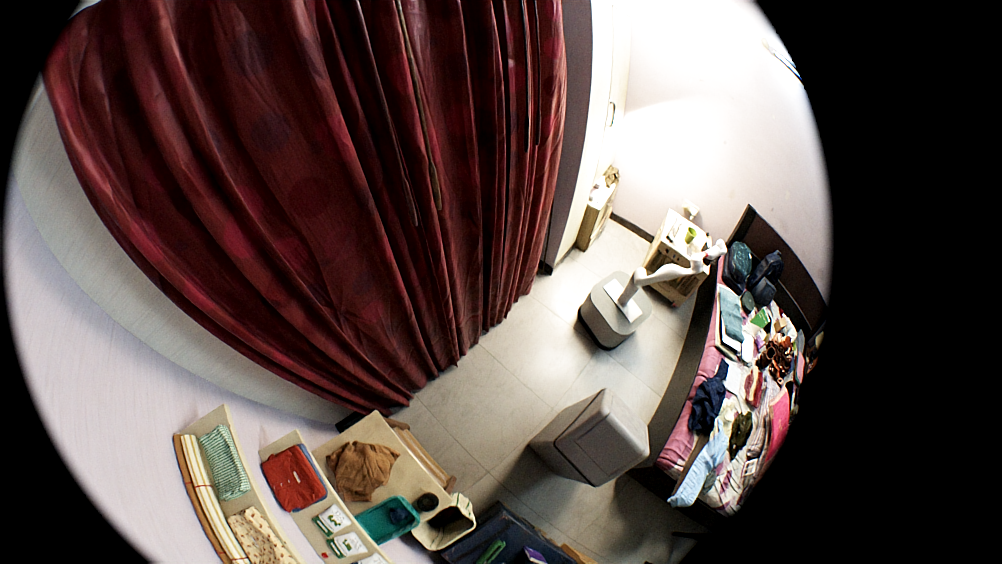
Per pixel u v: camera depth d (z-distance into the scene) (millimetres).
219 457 313
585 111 1060
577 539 589
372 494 725
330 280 672
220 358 659
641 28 937
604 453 593
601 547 444
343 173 514
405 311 926
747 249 803
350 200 574
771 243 582
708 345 846
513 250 1265
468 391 1575
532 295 1980
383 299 863
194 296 386
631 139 1672
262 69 318
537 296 1962
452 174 749
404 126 543
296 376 770
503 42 592
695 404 626
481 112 707
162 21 125
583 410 848
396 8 313
